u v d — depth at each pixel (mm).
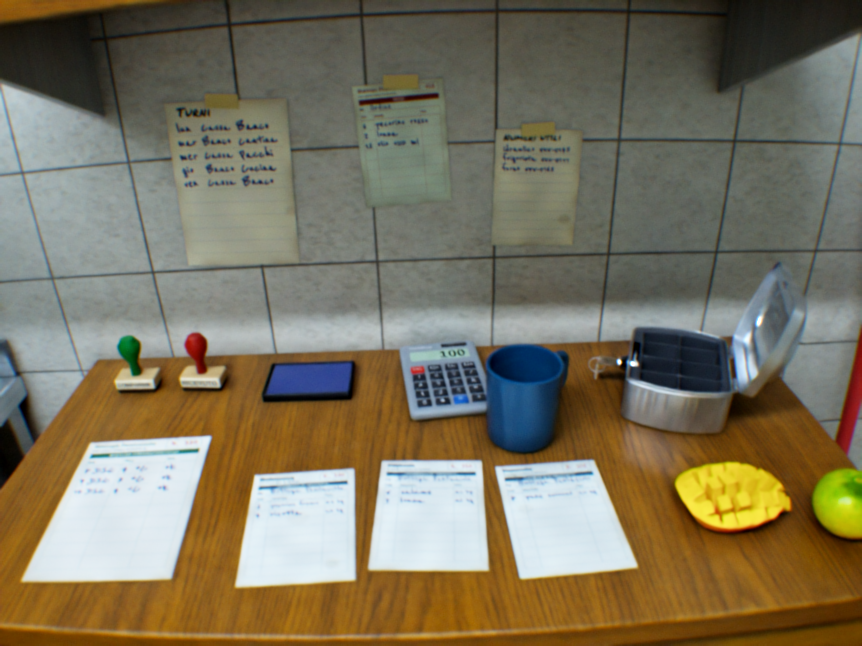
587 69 716
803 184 784
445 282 847
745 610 497
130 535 593
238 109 730
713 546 560
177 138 744
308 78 716
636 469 659
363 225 807
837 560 532
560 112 740
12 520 609
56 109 721
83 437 732
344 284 846
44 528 600
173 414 771
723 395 676
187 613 516
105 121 731
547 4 680
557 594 526
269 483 658
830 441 678
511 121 745
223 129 741
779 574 525
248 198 784
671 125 748
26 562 560
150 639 498
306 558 569
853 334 898
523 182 781
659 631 501
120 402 796
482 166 772
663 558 553
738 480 592
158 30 683
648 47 703
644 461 669
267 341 886
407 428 736
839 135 751
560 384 664
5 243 804
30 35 561
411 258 830
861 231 817
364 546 582
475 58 709
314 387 797
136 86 713
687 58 708
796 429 701
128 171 763
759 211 803
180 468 680
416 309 866
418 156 763
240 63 705
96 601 524
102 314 860
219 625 506
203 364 806
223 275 836
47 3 404
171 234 806
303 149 757
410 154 762
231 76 712
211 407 782
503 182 781
